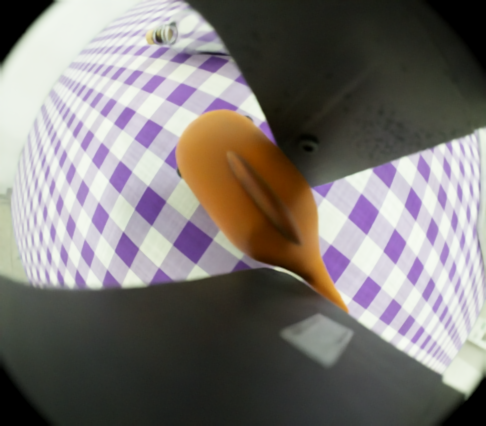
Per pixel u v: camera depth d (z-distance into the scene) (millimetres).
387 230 76
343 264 78
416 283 73
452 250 69
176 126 86
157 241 86
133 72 91
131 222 87
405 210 75
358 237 78
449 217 70
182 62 87
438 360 61
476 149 60
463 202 67
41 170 101
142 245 86
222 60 85
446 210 71
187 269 84
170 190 85
